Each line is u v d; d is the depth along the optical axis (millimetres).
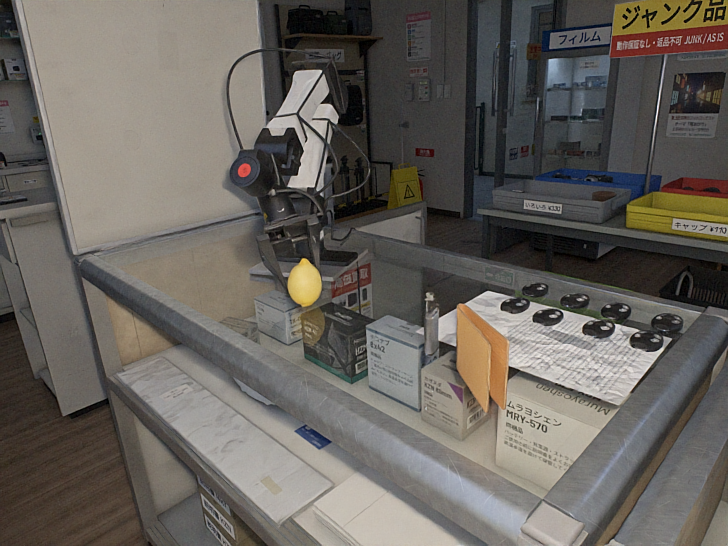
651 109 3653
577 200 2053
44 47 1091
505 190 2402
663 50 2005
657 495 458
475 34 4536
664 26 1982
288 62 4732
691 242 1786
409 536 772
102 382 2222
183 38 1290
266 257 867
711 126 3428
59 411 2242
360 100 5223
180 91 1322
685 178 2373
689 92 3464
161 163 1340
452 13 4558
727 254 1743
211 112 1398
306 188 1038
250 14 1398
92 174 1229
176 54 1289
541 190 2467
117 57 1196
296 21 4488
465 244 4261
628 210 1925
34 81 1095
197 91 1354
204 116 1387
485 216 2382
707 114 3426
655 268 3532
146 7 1209
